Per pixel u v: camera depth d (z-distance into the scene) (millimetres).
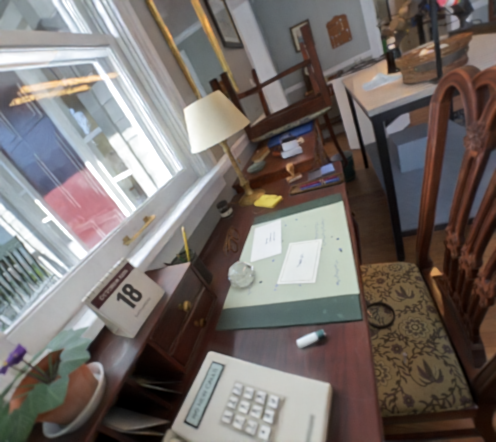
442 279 636
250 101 1798
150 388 453
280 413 296
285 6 2839
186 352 463
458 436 566
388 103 862
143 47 808
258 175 1097
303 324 419
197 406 332
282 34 3032
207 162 1025
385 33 1253
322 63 3120
